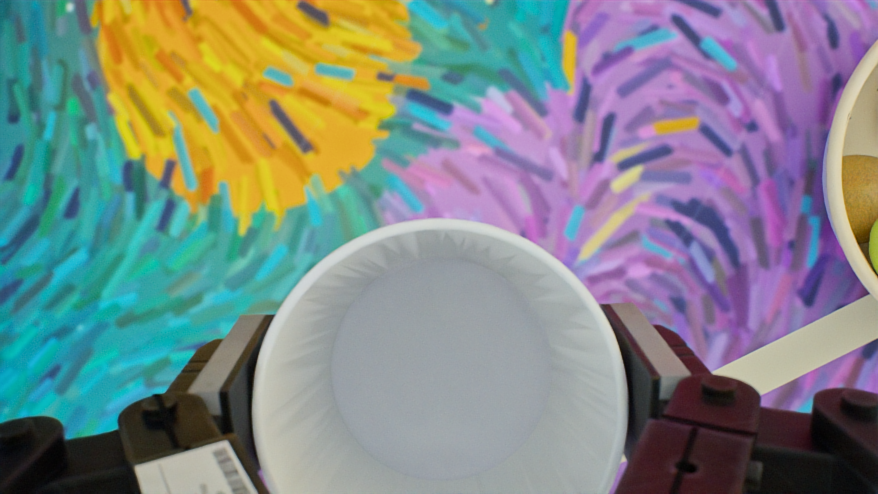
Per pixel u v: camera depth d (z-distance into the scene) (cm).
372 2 48.4
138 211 49.5
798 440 9.9
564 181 48.5
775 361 48.4
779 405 48.5
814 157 47.8
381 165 48.8
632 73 48.0
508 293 19.7
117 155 49.4
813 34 47.5
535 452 17.2
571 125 48.3
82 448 10.1
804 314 48.2
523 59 48.2
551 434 16.9
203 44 48.9
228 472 7.7
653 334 12.7
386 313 20.1
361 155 48.8
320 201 49.0
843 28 47.5
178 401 10.4
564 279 12.3
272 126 49.0
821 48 47.6
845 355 48.2
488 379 20.1
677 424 8.6
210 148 49.2
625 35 48.0
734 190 48.1
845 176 43.1
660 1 47.8
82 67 49.3
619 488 7.3
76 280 49.8
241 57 48.9
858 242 43.9
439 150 48.7
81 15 49.1
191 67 49.0
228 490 7.4
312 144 48.9
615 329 13.2
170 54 49.0
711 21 47.7
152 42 49.0
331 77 48.7
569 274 12.3
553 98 48.3
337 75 48.7
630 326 13.1
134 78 49.2
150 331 49.8
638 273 48.5
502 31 48.2
